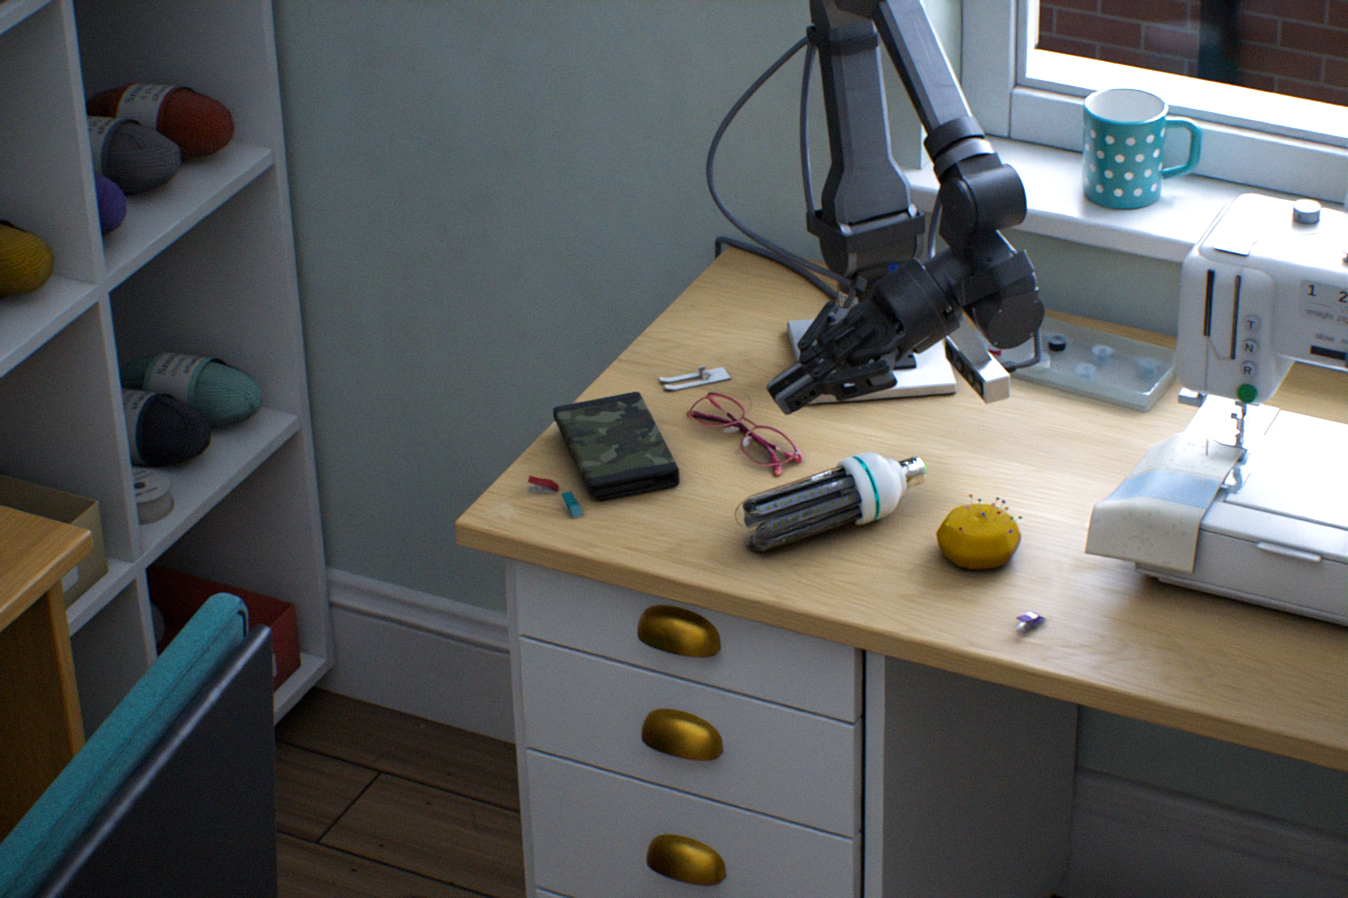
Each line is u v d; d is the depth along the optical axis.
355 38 3.487
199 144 3.488
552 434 3.046
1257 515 2.756
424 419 3.711
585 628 2.958
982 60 3.270
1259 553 2.736
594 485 2.932
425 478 3.755
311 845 3.715
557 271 3.519
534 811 3.105
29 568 2.874
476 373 3.642
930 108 2.854
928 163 3.260
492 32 3.402
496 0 3.379
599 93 3.379
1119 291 3.212
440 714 3.905
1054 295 3.249
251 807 2.595
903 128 3.233
